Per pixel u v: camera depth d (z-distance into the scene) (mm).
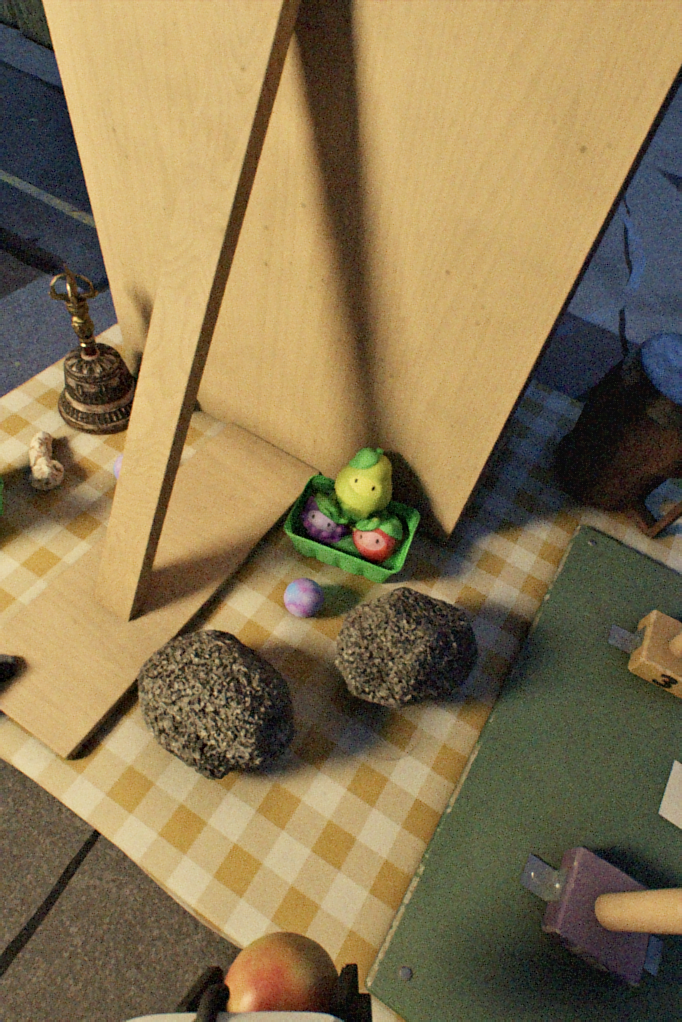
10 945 940
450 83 318
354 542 551
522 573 603
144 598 506
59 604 503
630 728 509
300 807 449
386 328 454
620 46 272
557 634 553
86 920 971
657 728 513
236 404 626
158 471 434
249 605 541
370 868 432
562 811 462
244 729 403
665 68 269
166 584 528
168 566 539
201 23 368
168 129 434
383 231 399
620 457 583
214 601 538
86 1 399
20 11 2821
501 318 397
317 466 626
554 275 359
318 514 544
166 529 561
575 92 292
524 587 593
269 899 413
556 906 406
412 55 319
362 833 445
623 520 663
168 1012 920
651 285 2398
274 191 422
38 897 980
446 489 543
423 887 419
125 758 452
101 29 407
